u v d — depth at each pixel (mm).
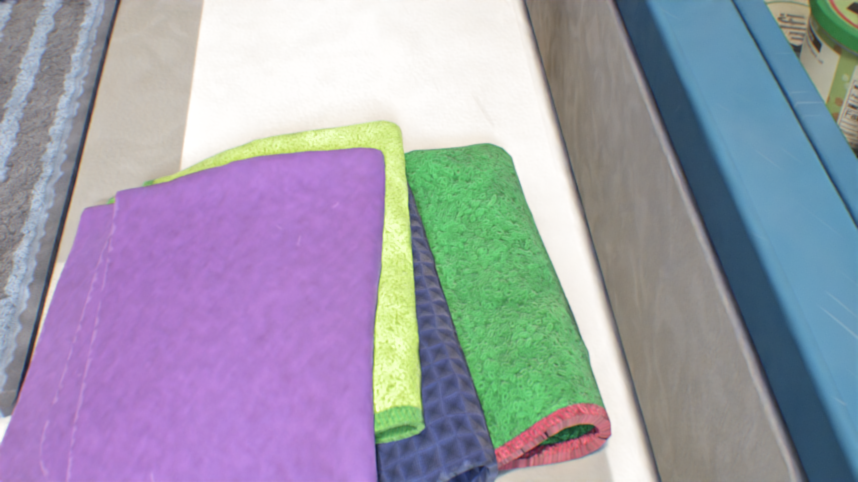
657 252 501
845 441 313
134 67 414
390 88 404
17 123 380
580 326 315
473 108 395
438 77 410
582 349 286
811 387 331
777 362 358
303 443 244
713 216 416
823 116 435
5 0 442
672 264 477
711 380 431
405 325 264
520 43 427
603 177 606
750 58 454
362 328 255
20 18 431
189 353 266
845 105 712
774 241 370
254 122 388
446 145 379
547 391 268
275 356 258
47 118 382
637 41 514
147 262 298
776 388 361
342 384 246
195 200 307
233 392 255
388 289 273
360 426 239
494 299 298
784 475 358
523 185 363
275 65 415
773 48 471
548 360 276
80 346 291
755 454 385
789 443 360
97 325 290
